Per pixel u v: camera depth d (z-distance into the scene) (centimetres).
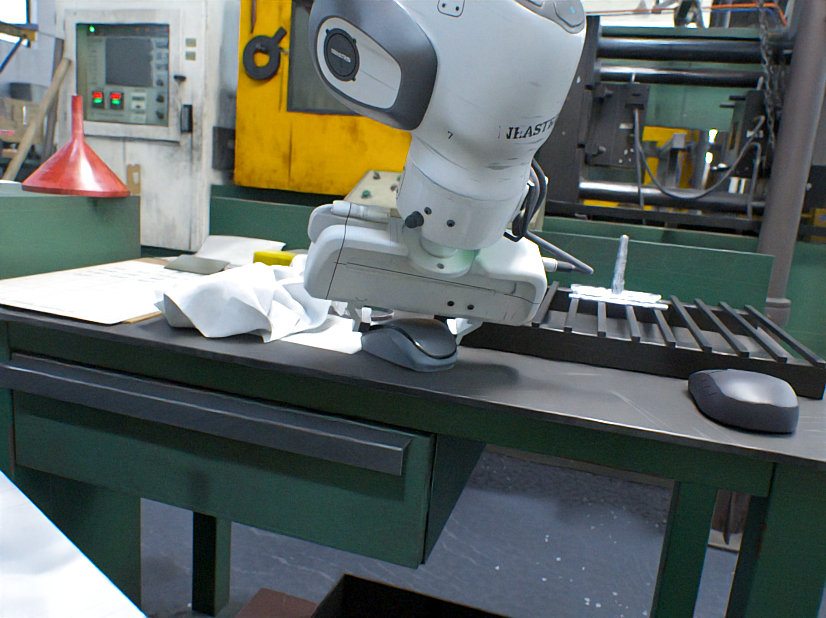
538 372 57.3
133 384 60.8
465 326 58.0
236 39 251.5
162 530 167.2
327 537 58.5
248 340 59.5
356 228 49.0
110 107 253.6
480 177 41.9
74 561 31.3
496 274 50.3
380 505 56.3
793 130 166.6
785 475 46.2
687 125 303.5
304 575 153.9
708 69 259.8
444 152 41.7
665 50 217.5
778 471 46.3
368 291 52.4
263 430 55.3
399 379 51.9
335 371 52.6
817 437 46.7
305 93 230.2
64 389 61.2
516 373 56.4
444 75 38.7
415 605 94.8
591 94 228.5
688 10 241.0
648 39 219.7
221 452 60.4
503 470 220.2
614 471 221.3
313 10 41.7
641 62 304.9
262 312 59.7
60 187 84.8
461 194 42.6
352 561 161.1
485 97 37.7
